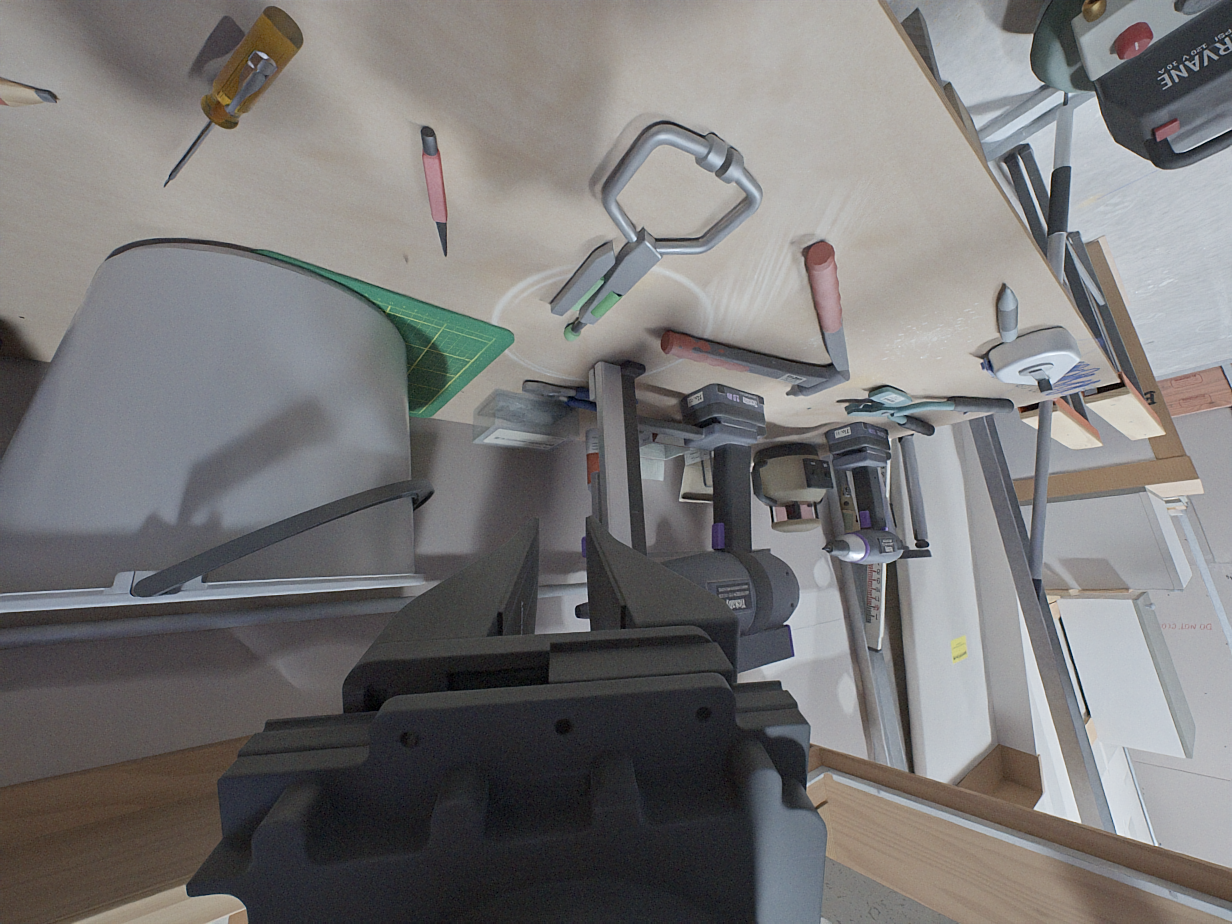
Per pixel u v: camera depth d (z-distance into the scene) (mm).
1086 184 1309
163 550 239
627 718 61
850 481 1161
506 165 267
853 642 1232
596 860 56
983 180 299
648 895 57
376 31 199
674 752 62
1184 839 2616
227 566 251
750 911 61
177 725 449
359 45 203
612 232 325
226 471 265
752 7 198
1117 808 2370
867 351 541
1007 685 1515
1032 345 512
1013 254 377
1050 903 672
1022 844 704
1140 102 714
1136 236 1548
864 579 1316
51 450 246
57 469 242
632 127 249
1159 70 701
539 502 757
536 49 209
